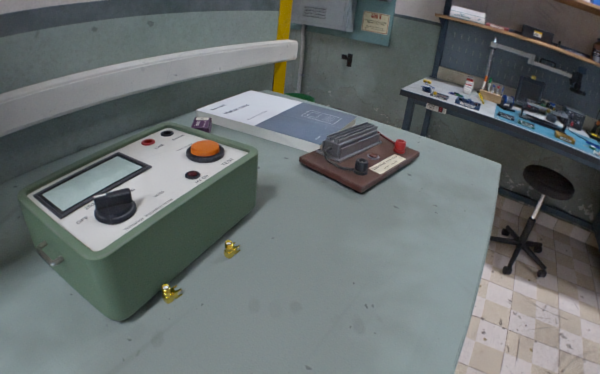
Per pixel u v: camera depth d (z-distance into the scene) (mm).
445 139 2465
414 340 211
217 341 196
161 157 273
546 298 1573
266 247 281
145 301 202
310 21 2509
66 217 188
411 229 325
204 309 216
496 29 1753
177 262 226
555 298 1572
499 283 1676
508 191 2268
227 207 270
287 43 661
